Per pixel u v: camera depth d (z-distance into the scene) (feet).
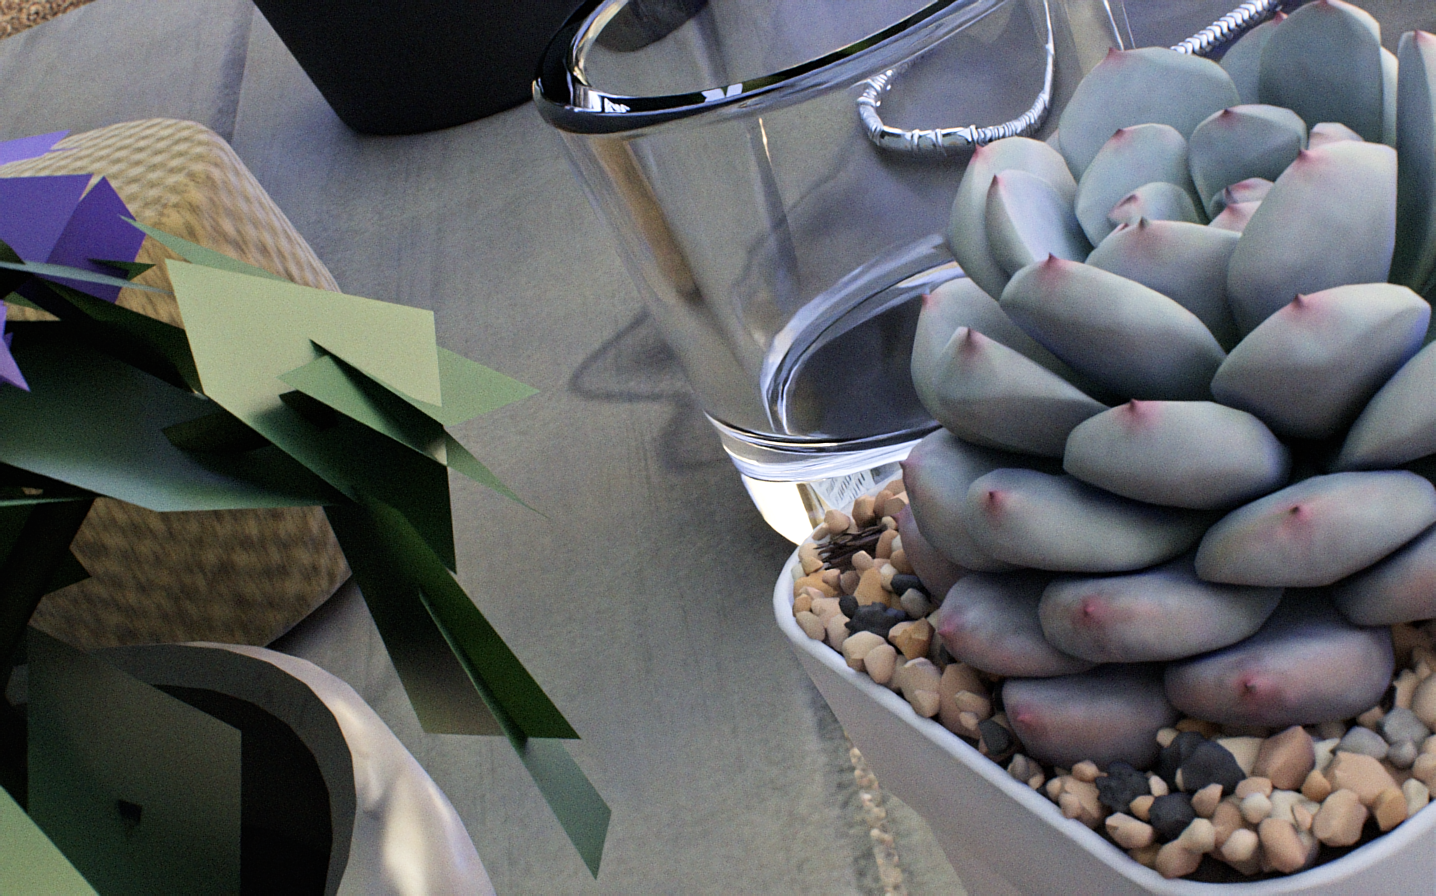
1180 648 0.577
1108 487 0.580
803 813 1.045
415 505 0.652
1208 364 0.580
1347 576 0.584
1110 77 0.643
